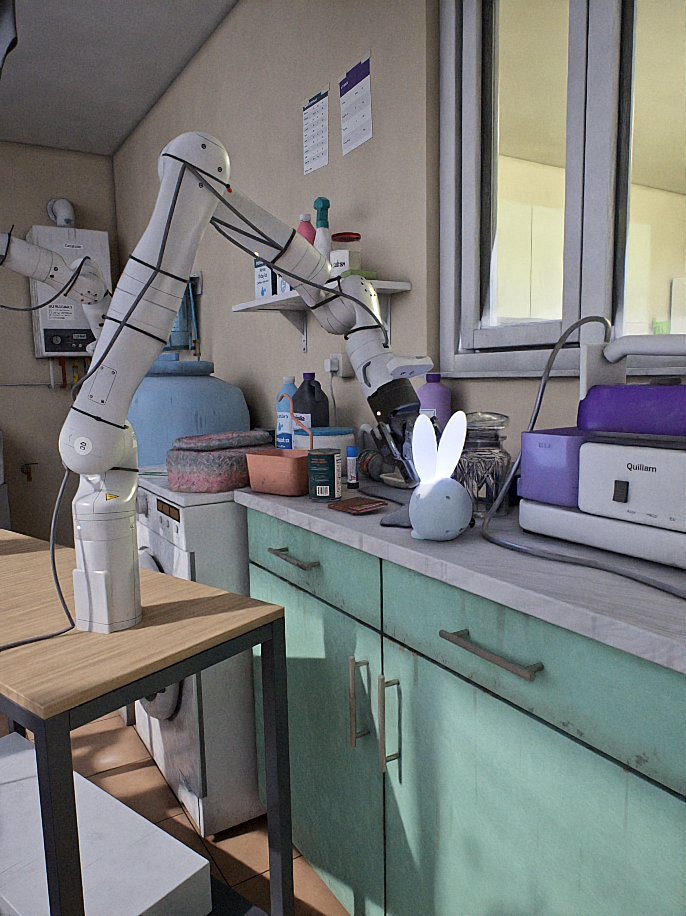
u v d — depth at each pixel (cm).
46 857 80.7
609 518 89.1
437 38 155.7
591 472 90.2
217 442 150.1
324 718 127.4
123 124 346.2
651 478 82.6
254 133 233.3
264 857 152.9
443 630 89.0
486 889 91.0
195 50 269.6
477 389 149.6
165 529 157.4
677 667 60.8
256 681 155.0
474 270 154.6
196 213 90.4
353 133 181.8
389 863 111.9
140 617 103.3
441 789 97.8
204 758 154.5
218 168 89.6
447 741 95.5
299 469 136.5
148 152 336.8
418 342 166.0
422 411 151.2
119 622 99.6
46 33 253.6
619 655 69.5
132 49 267.6
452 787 95.5
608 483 88.0
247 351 254.6
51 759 77.6
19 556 143.1
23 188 373.4
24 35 254.7
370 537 102.8
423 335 164.1
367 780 115.7
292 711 139.5
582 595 73.6
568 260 131.8
